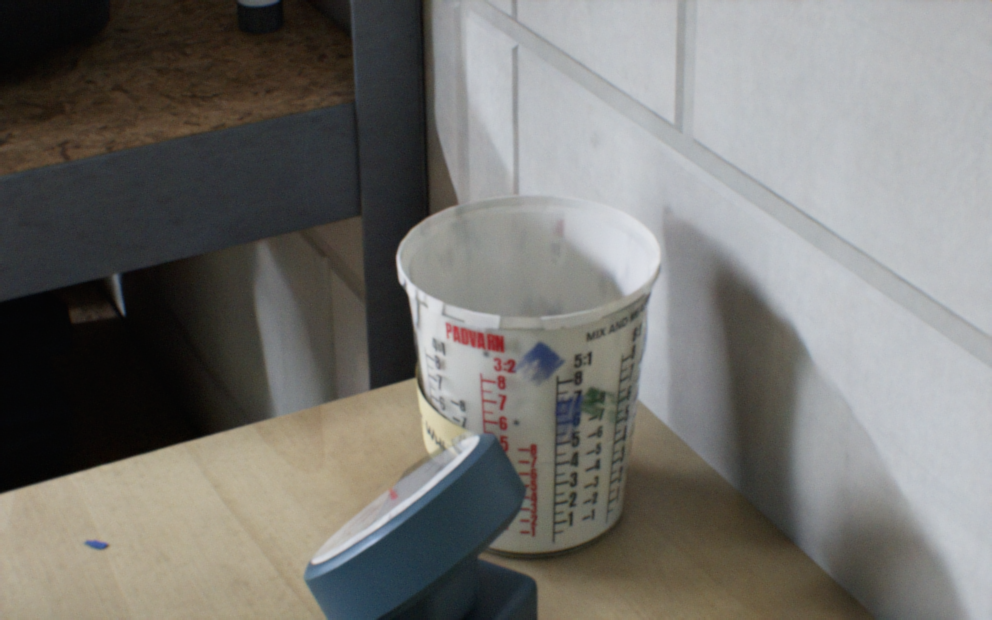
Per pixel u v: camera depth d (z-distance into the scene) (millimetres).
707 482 737
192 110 918
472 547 565
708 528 709
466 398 668
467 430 671
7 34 923
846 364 645
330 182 936
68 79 958
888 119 596
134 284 1624
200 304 1432
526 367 653
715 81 688
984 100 552
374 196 948
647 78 733
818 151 636
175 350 1534
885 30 589
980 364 581
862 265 629
